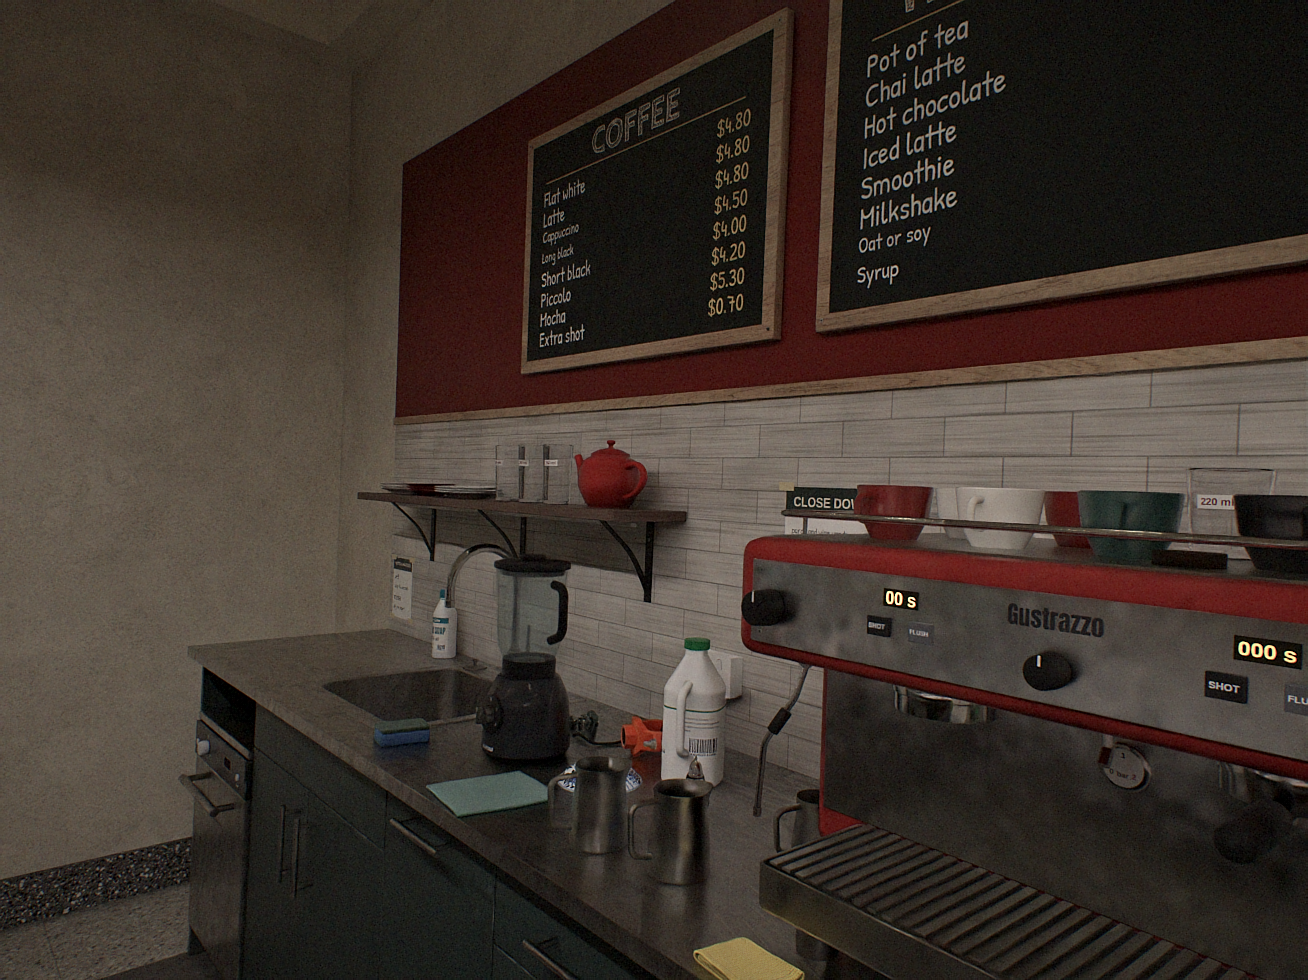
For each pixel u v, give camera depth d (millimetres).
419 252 2868
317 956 1856
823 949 974
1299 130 1040
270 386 3207
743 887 1143
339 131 3349
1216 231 1099
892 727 1051
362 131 3291
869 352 1511
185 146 3013
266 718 2161
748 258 1703
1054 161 1253
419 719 1762
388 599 3024
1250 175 1074
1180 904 817
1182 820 817
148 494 2965
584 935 1152
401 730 1693
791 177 1657
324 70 3308
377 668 2363
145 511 2961
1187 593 678
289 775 2025
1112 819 862
